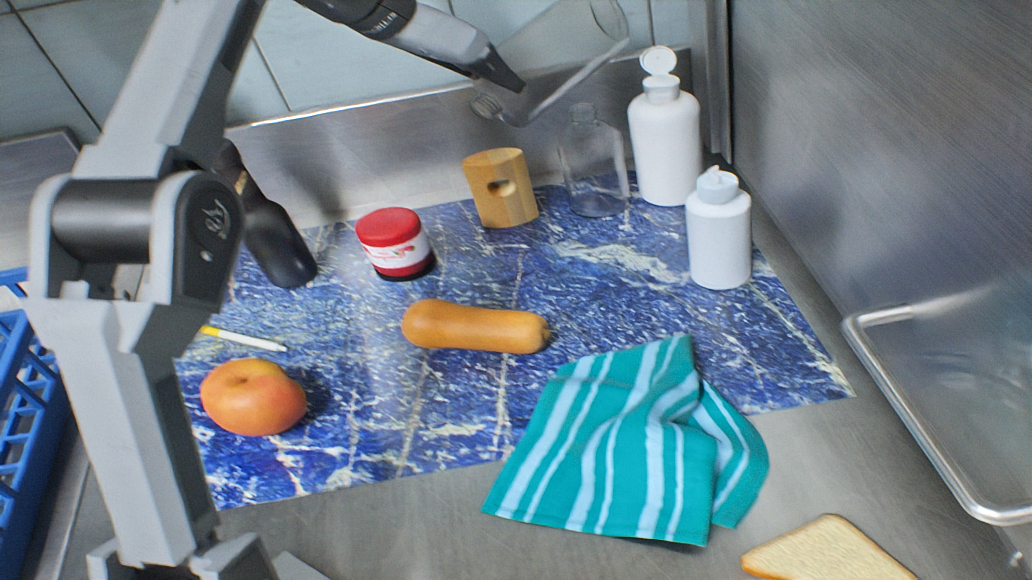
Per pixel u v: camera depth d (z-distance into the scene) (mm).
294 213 1077
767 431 722
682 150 922
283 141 992
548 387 755
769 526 652
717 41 886
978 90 462
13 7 847
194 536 479
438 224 1025
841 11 597
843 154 671
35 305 435
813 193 763
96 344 422
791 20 691
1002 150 457
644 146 927
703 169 975
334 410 810
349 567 675
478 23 935
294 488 744
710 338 816
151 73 470
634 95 1011
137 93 465
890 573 596
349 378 841
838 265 755
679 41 988
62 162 970
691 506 662
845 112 643
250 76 946
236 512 733
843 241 726
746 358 789
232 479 761
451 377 823
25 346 818
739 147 948
